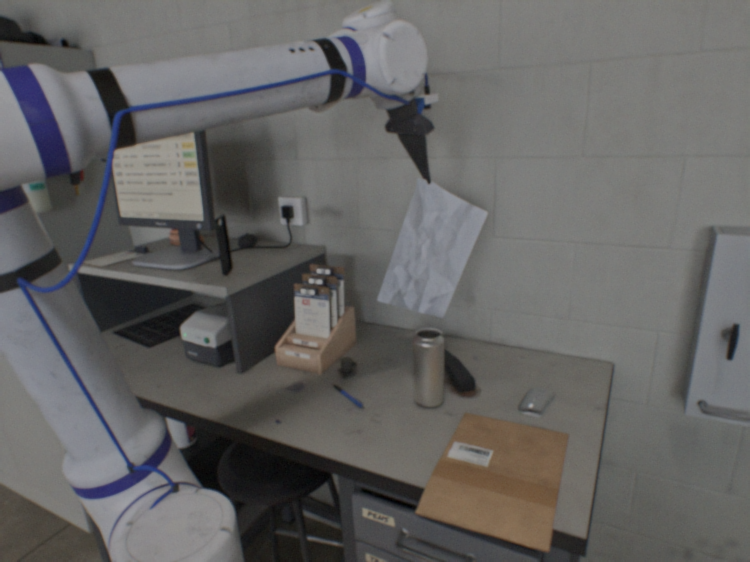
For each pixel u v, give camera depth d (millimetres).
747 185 1010
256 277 1286
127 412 744
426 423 1034
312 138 1463
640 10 1005
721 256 991
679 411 1211
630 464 1310
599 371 1205
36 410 1868
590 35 1059
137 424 762
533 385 1158
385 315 1535
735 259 981
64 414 686
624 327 1212
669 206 1087
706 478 1228
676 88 1016
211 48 1535
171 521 683
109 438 723
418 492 861
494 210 1274
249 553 1863
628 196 1119
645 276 1154
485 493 826
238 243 1555
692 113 1017
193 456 1627
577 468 881
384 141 1359
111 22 1699
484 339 1400
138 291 1694
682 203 1074
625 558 1403
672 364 1184
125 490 737
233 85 600
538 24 1098
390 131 1044
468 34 1174
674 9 978
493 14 1135
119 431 732
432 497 831
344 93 719
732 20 942
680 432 1224
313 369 1265
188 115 581
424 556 867
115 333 1572
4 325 621
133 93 536
